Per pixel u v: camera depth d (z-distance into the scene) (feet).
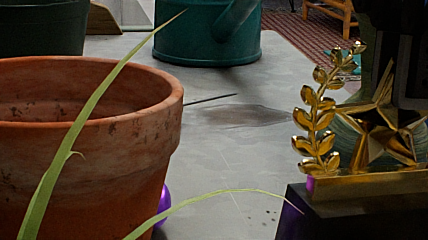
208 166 2.452
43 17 2.557
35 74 1.786
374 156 1.639
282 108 2.977
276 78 3.330
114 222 1.513
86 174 1.429
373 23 1.654
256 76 3.350
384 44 1.633
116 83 1.780
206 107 2.958
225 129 2.755
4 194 1.442
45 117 1.795
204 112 2.913
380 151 1.635
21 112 1.779
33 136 1.389
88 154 1.418
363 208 1.608
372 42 2.185
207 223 2.101
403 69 1.582
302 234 1.625
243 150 2.581
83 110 1.023
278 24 19.179
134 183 1.504
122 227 1.531
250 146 2.615
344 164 2.198
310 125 1.610
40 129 1.386
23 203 1.445
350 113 1.620
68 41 2.649
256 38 3.539
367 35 2.186
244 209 2.183
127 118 1.436
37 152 1.398
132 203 1.523
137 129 1.454
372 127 1.625
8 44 2.565
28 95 1.795
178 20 3.431
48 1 2.911
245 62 3.497
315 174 1.636
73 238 1.488
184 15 3.415
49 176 1.015
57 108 1.798
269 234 2.053
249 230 2.071
